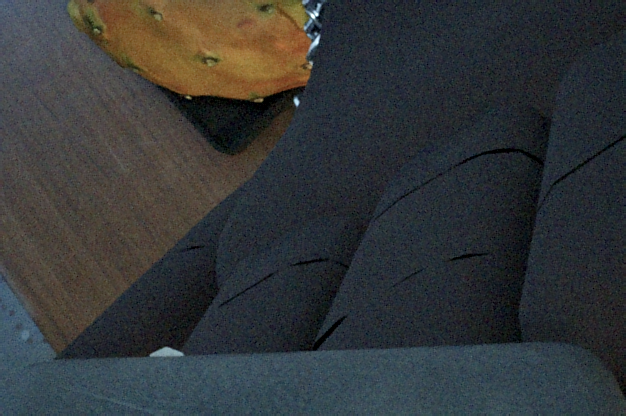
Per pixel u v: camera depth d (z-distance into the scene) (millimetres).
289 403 78
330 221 251
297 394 79
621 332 150
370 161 253
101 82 592
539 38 245
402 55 293
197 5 514
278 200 264
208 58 520
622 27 237
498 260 183
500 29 258
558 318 154
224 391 80
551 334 154
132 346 259
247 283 241
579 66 234
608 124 194
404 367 82
